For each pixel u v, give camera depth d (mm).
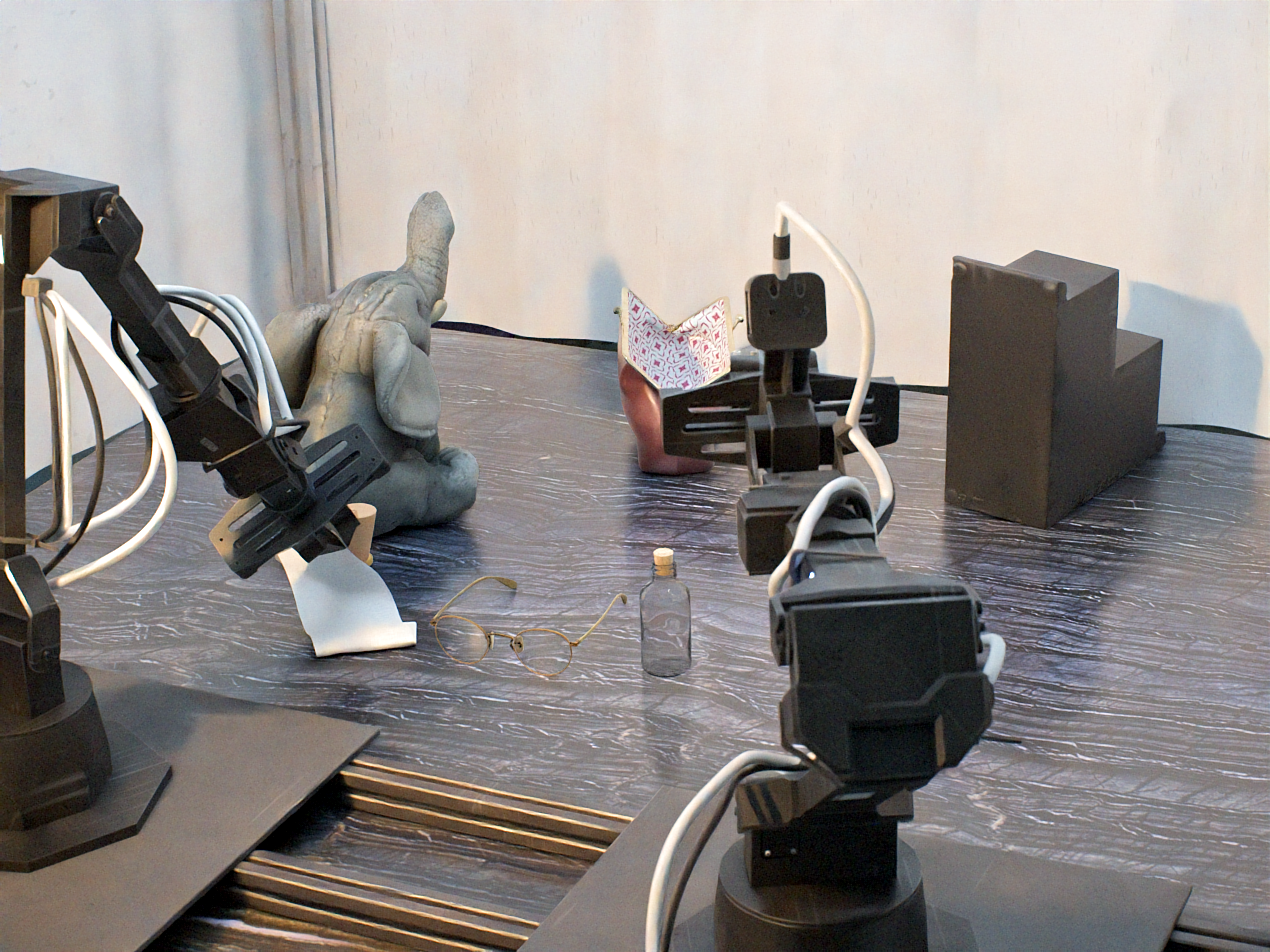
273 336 2314
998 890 1723
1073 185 2506
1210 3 2378
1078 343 2291
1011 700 2040
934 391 2986
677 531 2350
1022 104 2505
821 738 1272
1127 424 2411
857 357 2658
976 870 1747
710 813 1828
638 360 2607
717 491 2428
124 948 1687
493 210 2789
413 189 2814
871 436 1697
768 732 2007
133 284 1837
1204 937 1670
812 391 1679
